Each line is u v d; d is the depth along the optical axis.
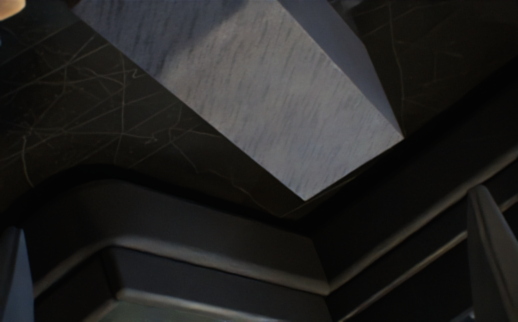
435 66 0.386
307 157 0.339
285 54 0.298
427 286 0.412
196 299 0.361
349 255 0.419
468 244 0.245
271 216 0.422
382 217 0.415
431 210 0.407
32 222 0.354
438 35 0.374
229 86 0.300
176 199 0.374
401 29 0.364
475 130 0.403
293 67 0.303
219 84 0.298
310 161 0.342
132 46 0.274
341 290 0.422
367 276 0.417
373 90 0.341
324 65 0.308
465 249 0.407
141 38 0.273
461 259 0.407
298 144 0.332
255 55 0.294
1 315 0.223
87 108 0.336
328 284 0.422
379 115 0.336
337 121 0.330
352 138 0.340
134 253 0.349
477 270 0.235
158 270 0.354
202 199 0.396
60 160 0.350
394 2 0.352
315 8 0.318
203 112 0.304
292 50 0.298
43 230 0.352
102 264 0.343
